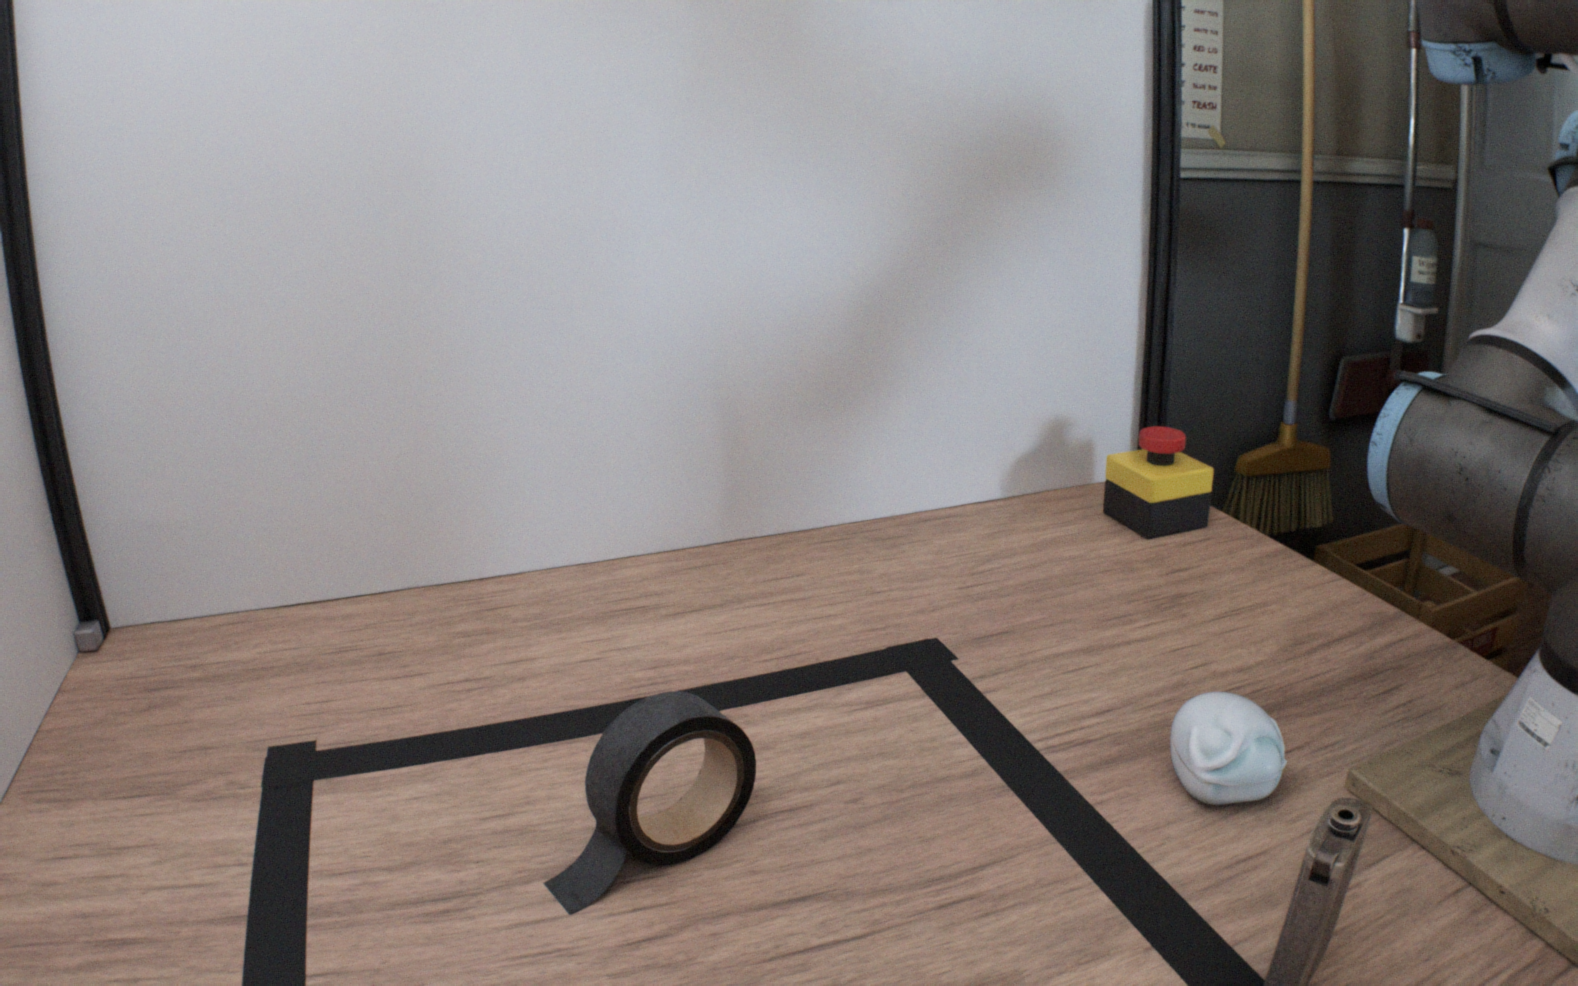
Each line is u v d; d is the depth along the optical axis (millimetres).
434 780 565
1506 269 2689
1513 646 2068
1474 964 381
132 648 697
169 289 675
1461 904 419
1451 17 428
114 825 498
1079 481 984
